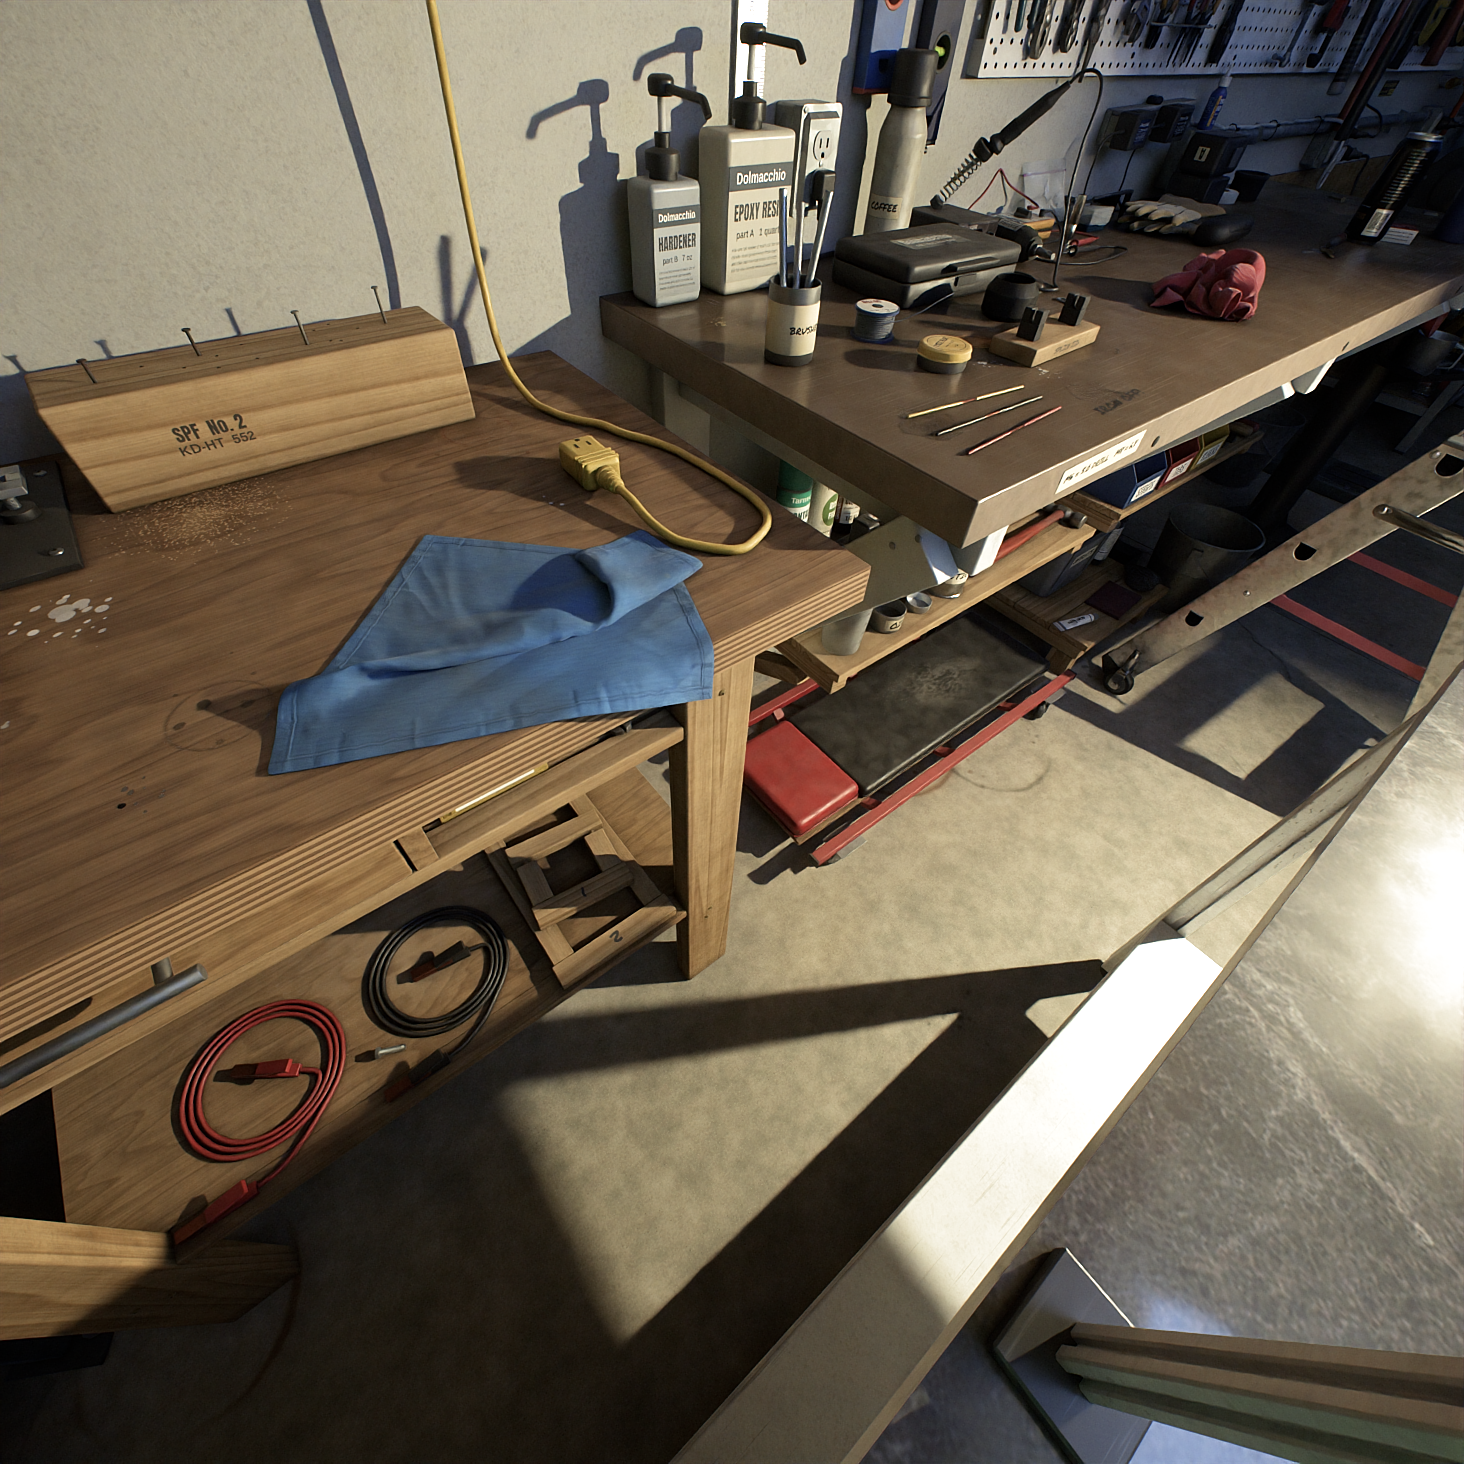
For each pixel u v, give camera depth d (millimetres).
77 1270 590
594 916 972
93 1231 617
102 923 329
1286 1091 386
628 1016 1165
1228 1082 388
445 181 690
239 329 662
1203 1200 349
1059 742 1644
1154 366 777
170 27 524
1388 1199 353
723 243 833
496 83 667
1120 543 2131
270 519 570
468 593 512
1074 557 1713
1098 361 780
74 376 539
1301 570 1342
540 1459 814
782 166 815
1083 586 1870
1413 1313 322
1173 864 1423
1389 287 1059
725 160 772
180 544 541
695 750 700
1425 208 1640
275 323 676
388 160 653
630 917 953
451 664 449
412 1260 933
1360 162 2027
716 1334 896
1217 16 1222
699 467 661
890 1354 721
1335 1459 176
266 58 564
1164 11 1114
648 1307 911
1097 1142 372
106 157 544
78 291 580
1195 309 919
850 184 990
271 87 576
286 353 589
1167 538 1906
